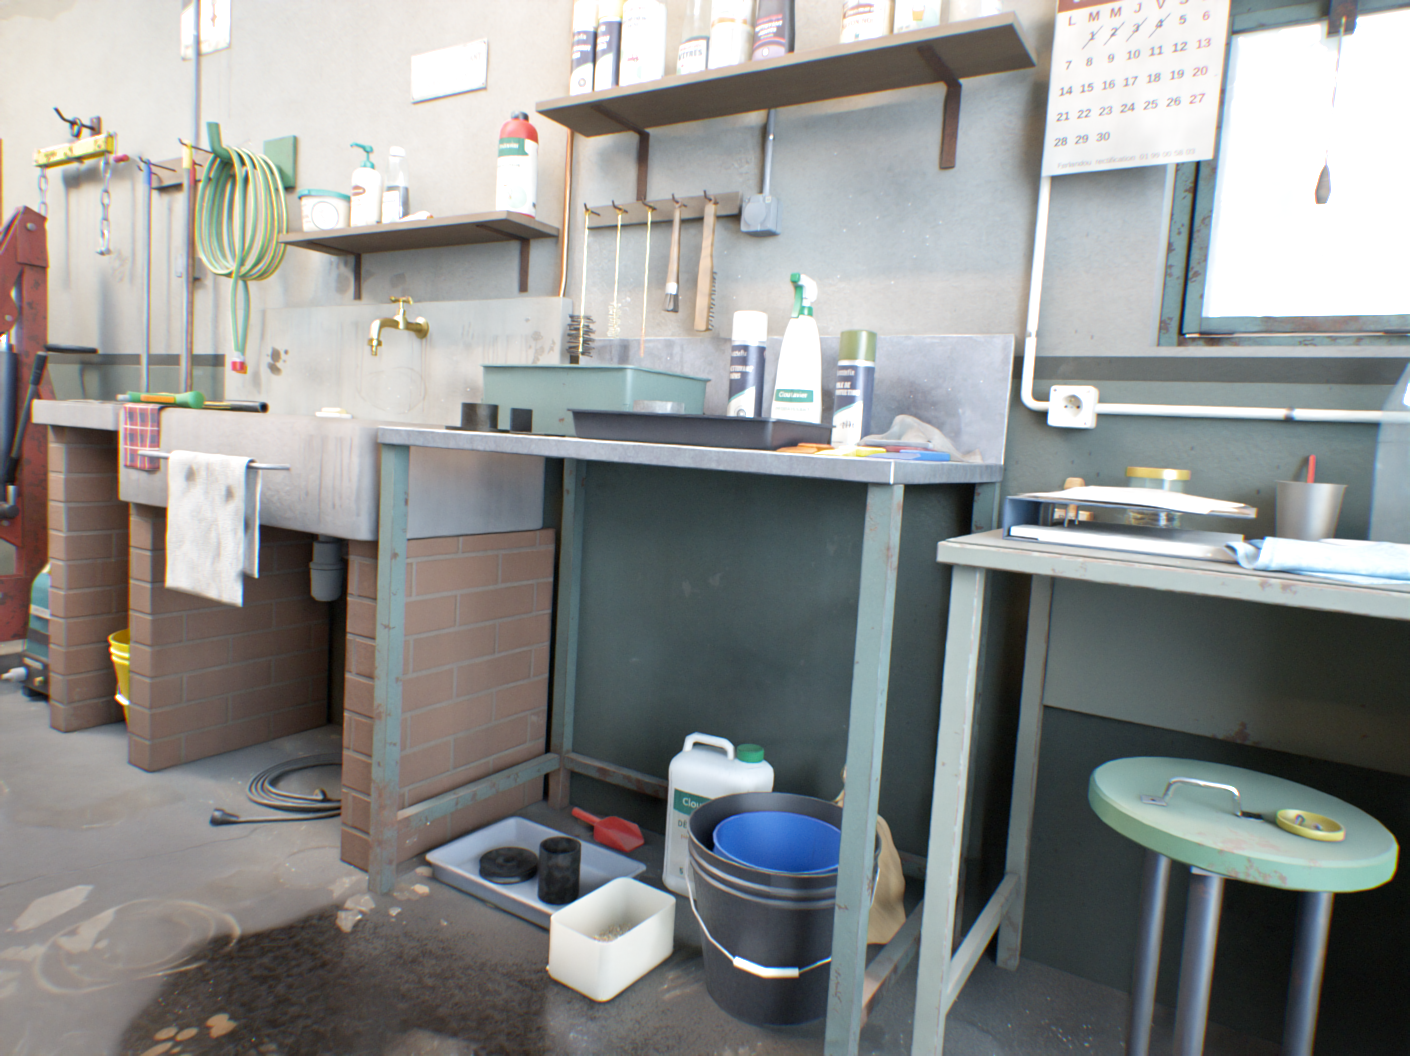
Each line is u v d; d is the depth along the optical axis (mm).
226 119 2719
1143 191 1428
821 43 1704
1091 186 1468
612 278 1983
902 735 1674
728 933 1330
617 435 1338
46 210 3213
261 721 2367
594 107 1776
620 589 2005
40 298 3008
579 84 1850
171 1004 1311
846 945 1159
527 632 2018
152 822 1883
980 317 1569
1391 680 1248
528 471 1970
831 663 1743
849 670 1724
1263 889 1380
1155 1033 1384
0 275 2908
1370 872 896
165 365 2950
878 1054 1297
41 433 3048
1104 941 1503
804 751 1782
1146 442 1440
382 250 2348
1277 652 1317
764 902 1285
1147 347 1434
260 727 2367
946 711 1095
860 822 1142
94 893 1596
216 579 1759
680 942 1555
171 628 2145
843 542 1720
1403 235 1356
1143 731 1459
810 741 1774
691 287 1877
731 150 1815
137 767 2165
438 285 2270
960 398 1578
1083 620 1455
